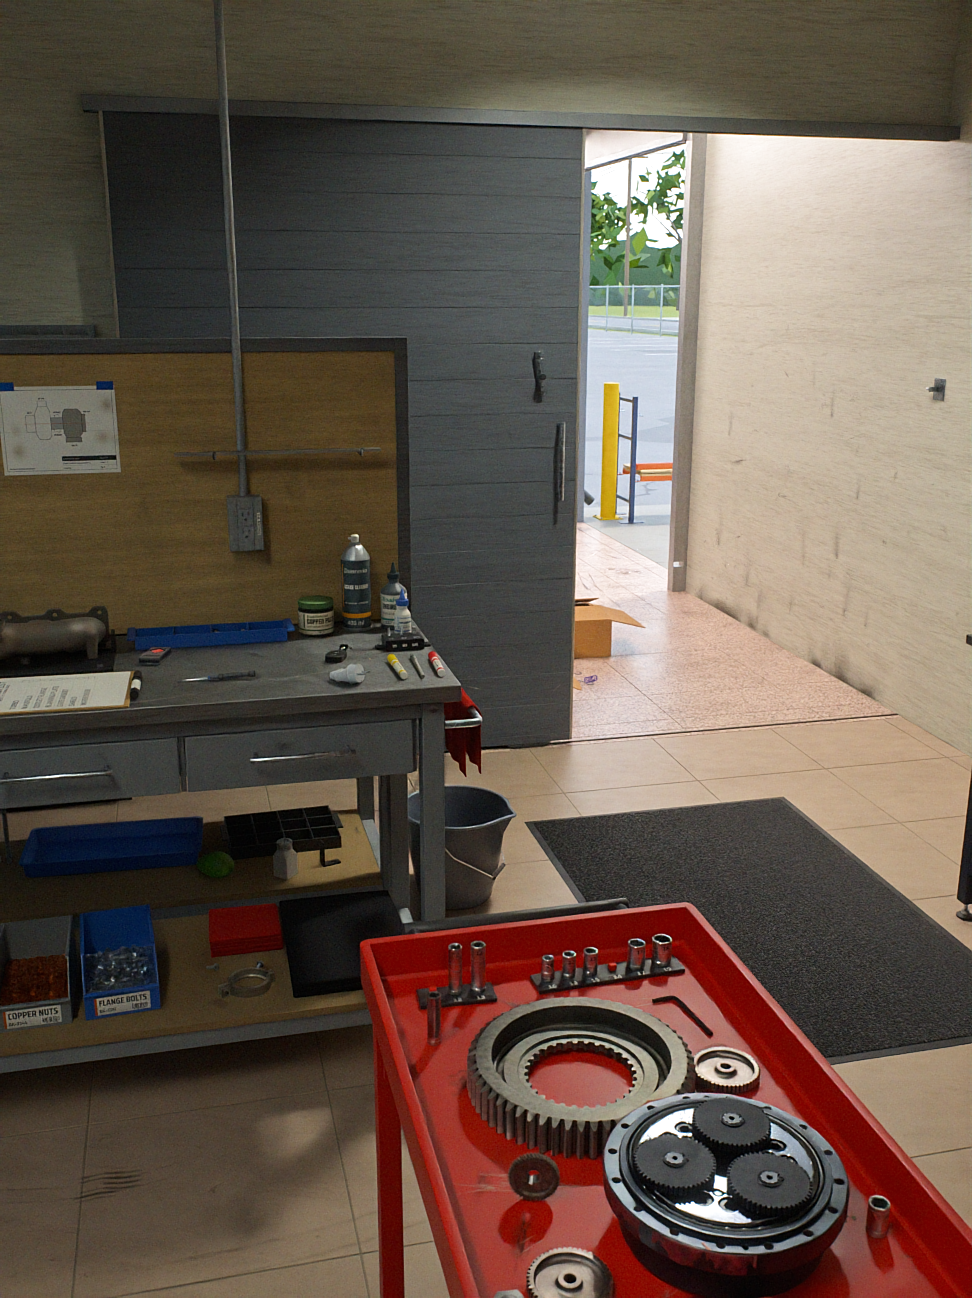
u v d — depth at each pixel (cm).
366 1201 237.6
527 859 380.6
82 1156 249.7
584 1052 145.4
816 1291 110.7
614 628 641.3
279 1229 230.4
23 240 392.2
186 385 273.9
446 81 409.1
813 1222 109.3
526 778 443.8
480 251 420.0
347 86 402.4
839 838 395.8
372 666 261.6
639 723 500.5
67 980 269.9
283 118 394.5
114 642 267.8
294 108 393.4
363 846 342.0
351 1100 267.2
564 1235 117.2
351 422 284.5
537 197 419.7
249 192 398.0
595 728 494.7
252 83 395.6
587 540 867.2
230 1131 257.2
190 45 388.5
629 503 930.3
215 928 288.8
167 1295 215.3
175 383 273.2
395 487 291.0
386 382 284.0
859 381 524.3
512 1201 121.6
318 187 402.5
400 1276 170.1
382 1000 146.0
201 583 286.3
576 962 164.9
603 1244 116.1
